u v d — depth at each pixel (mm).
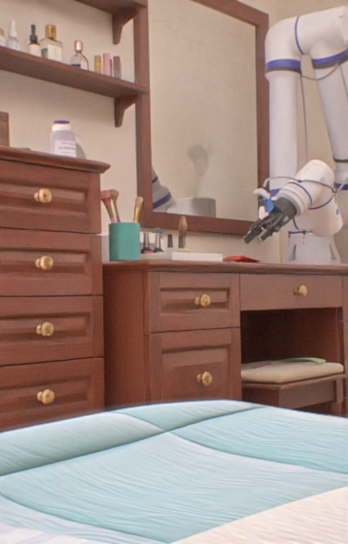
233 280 2303
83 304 2013
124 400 2086
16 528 357
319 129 3294
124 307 2089
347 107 2762
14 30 2331
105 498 433
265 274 2422
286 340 2875
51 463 484
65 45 2553
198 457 518
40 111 2469
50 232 1942
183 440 550
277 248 3393
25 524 389
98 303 2051
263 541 206
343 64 2708
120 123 2695
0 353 1825
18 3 2425
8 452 490
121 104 2679
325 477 464
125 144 2736
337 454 506
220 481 466
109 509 412
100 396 2047
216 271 2236
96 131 2638
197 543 203
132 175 2756
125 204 2726
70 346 1978
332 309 2766
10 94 2388
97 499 431
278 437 553
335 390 2657
